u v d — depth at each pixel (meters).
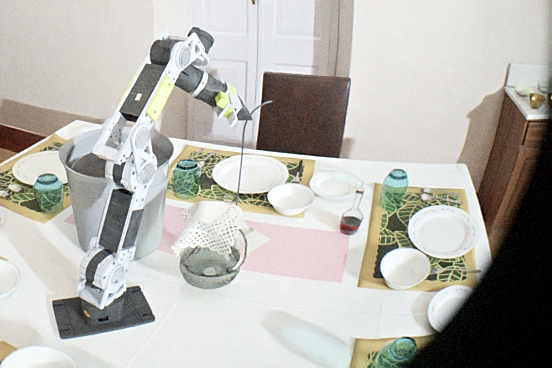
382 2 1.869
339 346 0.541
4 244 1.074
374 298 0.639
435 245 0.707
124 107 0.810
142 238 0.973
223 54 2.759
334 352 0.530
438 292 0.536
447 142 1.686
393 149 1.901
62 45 3.087
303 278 0.794
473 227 0.677
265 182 1.269
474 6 1.532
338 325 0.603
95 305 0.743
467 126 1.600
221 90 0.902
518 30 1.350
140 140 0.756
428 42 1.732
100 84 2.962
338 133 1.537
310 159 1.367
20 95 3.414
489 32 1.484
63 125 3.216
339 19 2.271
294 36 2.479
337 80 1.546
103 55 2.908
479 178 1.534
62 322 0.760
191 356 0.633
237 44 2.694
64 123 3.207
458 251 0.627
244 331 0.675
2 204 1.283
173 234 1.079
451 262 0.618
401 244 0.781
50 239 1.099
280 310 0.711
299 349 0.575
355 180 1.138
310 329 0.623
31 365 0.628
